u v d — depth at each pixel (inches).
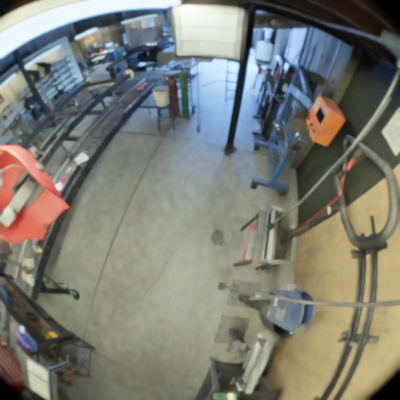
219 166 115.94
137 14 197.66
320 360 26.17
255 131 132.24
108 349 57.39
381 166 22.60
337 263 46.88
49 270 78.16
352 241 30.33
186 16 19.34
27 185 10.00
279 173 86.22
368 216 36.09
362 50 24.31
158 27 233.37
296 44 122.90
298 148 102.24
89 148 76.86
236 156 120.42
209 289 78.23
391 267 19.63
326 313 39.89
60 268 79.97
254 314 69.90
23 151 10.03
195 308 73.27
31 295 38.55
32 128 121.12
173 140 129.68
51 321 59.60
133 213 99.82
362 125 40.41
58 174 68.34
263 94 124.86
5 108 106.16
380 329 12.36
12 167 11.54
